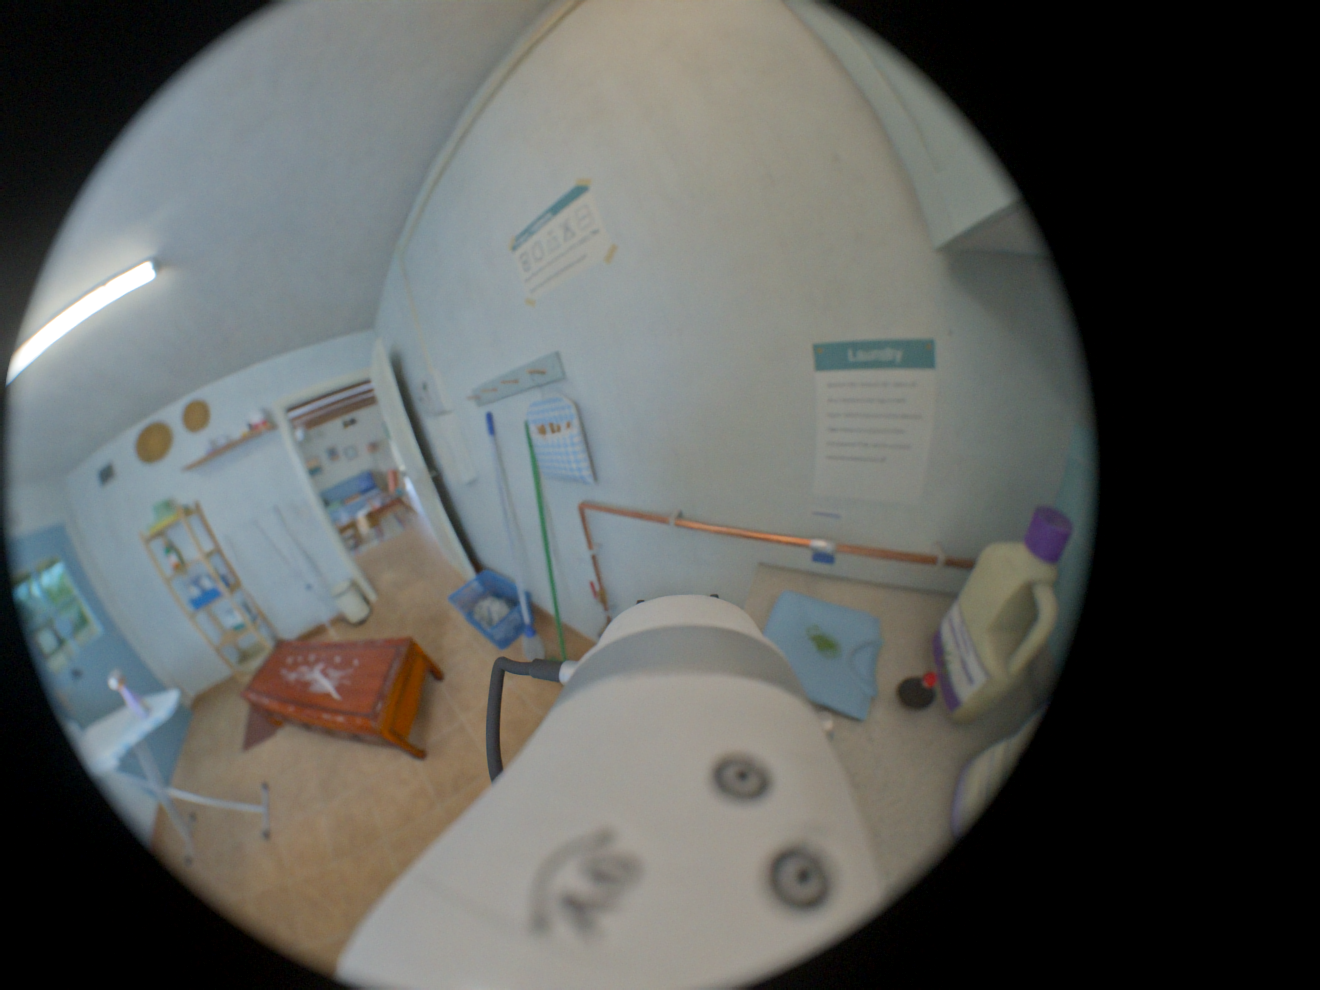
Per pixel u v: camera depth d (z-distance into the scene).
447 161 0.572
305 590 1.793
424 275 1.018
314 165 0.369
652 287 0.436
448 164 0.587
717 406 0.454
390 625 1.853
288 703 0.742
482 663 1.386
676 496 0.608
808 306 0.260
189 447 1.063
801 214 0.191
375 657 1.072
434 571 2.540
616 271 0.468
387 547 3.422
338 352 1.901
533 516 1.170
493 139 0.437
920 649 0.135
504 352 0.847
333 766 0.698
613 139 0.294
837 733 0.140
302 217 0.561
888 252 0.124
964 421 0.113
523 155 0.426
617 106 0.237
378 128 0.358
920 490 0.197
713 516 0.551
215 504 1.253
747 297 0.325
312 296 1.132
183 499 1.032
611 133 0.287
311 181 0.426
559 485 0.936
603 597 0.939
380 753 0.825
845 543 0.331
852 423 0.273
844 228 0.156
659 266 0.404
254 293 0.769
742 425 0.431
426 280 1.023
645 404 0.571
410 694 0.976
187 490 1.061
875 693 0.141
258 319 0.976
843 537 0.332
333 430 5.489
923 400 0.165
